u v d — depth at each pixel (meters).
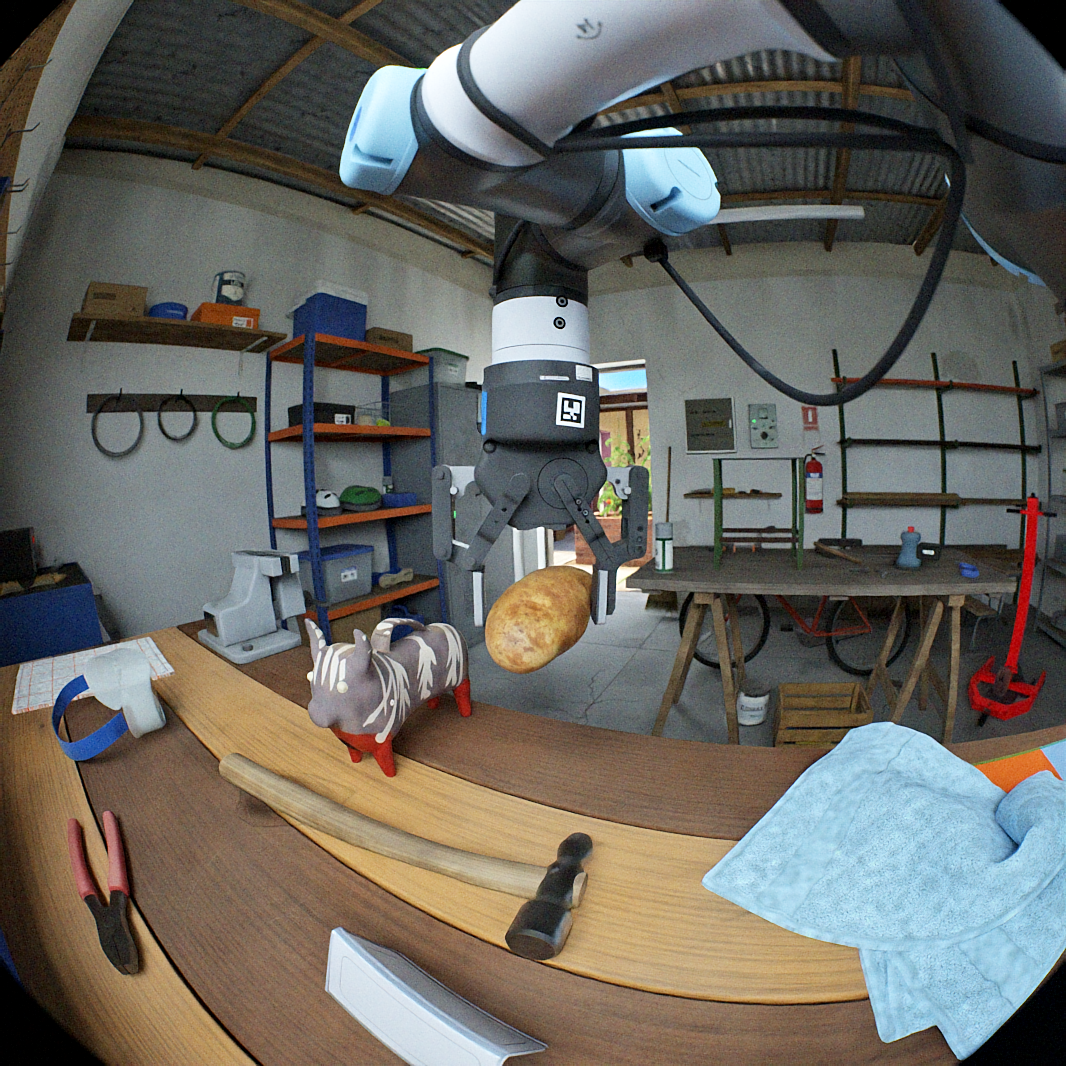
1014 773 0.163
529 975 0.149
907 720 1.448
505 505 0.288
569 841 0.240
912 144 0.052
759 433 3.312
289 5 0.606
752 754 0.338
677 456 3.739
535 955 0.157
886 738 0.268
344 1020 0.102
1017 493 2.202
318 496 2.132
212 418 1.796
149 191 1.237
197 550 1.801
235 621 0.600
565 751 0.385
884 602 2.743
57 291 0.968
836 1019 0.068
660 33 0.058
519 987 0.140
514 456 0.291
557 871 0.209
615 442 11.436
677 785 0.316
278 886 0.192
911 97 0.846
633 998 0.126
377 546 2.889
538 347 0.264
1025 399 2.049
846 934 0.119
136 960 0.075
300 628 2.250
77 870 0.108
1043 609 1.871
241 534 2.030
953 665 1.086
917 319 0.090
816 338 3.043
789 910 0.157
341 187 2.010
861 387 0.127
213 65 0.792
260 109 1.235
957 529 2.570
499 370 0.269
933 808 0.152
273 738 0.381
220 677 0.506
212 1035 0.056
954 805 0.142
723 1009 0.105
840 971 0.100
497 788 0.334
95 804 0.194
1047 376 1.694
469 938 0.176
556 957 0.161
